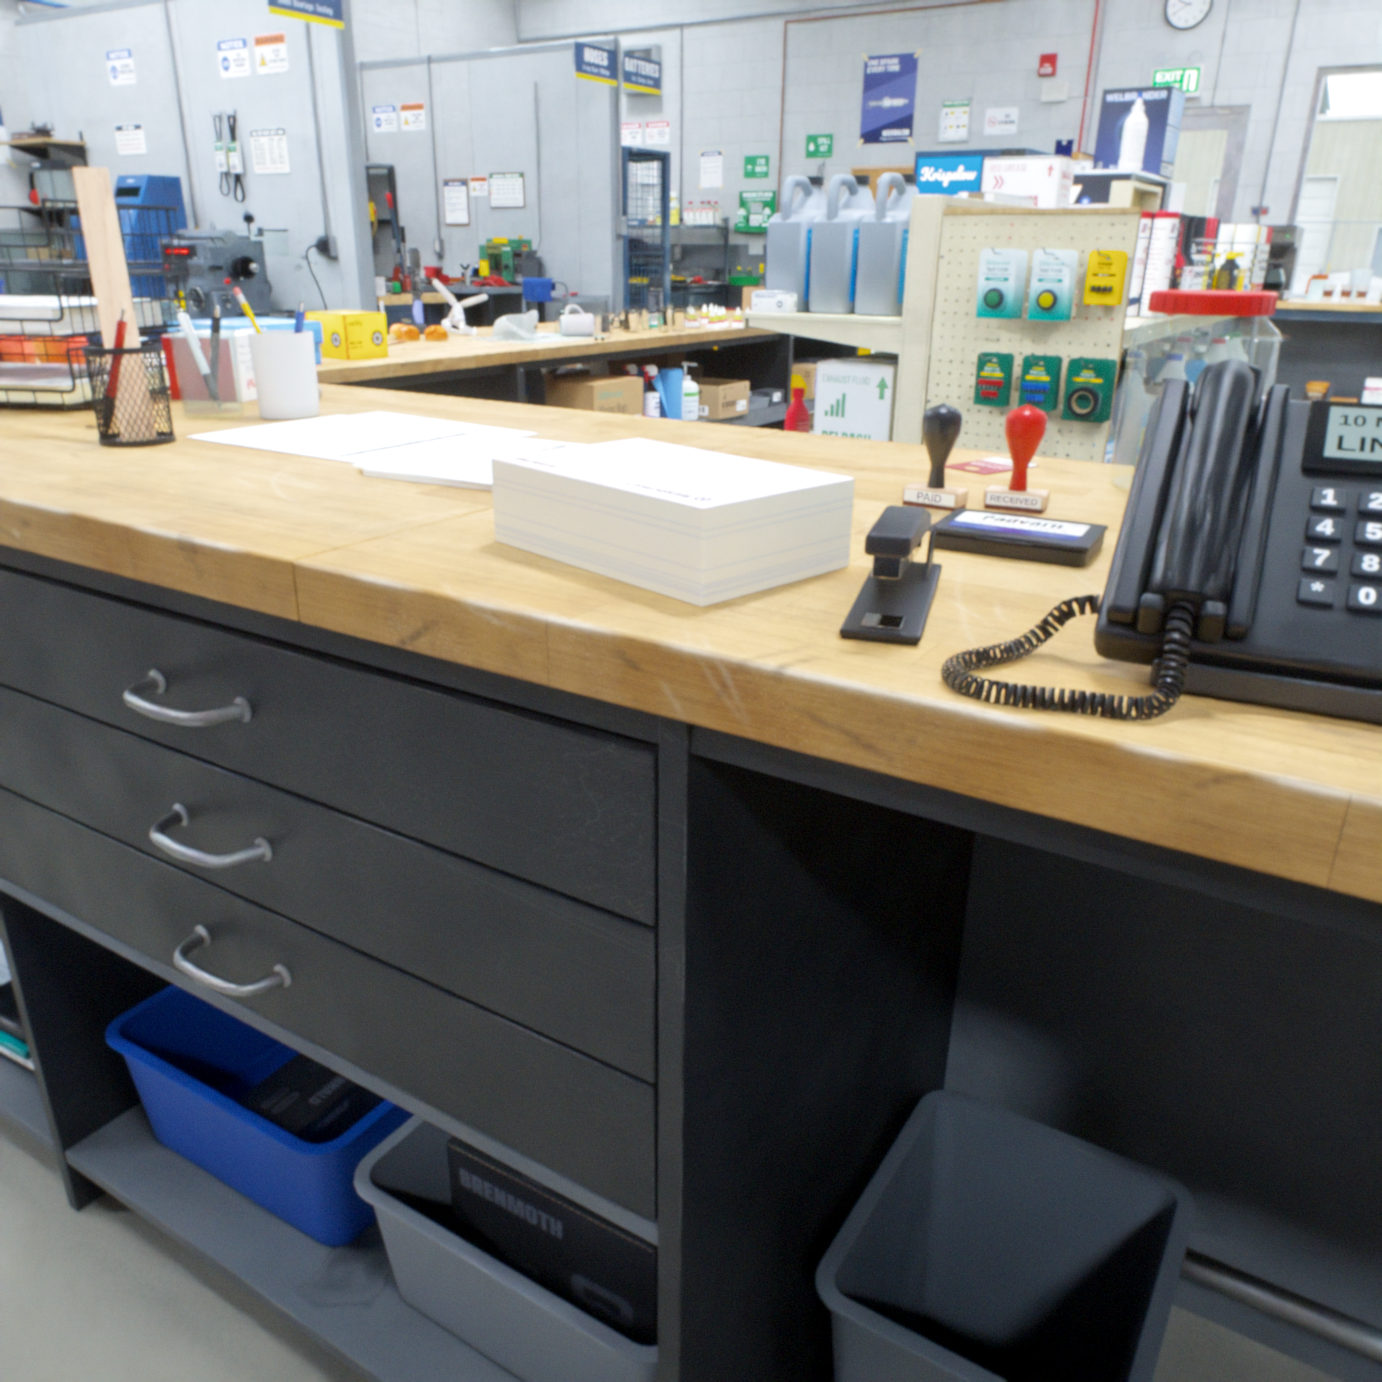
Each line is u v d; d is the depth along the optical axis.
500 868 0.768
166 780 0.972
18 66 6.833
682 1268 0.802
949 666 0.545
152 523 0.849
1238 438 0.552
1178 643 0.537
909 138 8.713
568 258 7.872
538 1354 1.070
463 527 0.848
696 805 0.671
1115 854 0.530
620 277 7.751
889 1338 0.878
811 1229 1.048
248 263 5.883
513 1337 1.085
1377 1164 1.136
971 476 1.063
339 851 0.865
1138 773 0.487
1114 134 4.723
